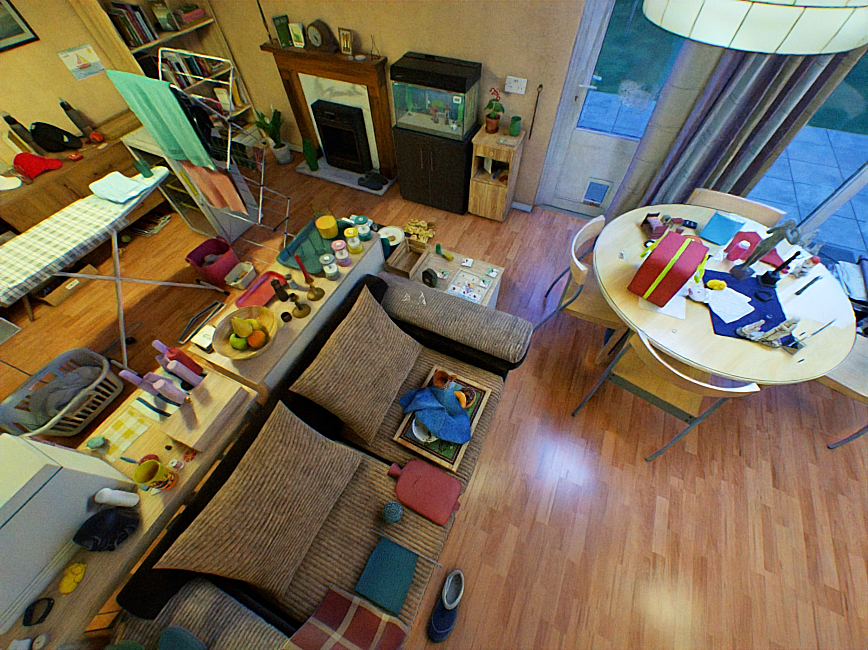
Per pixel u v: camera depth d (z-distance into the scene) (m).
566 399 2.183
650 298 1.613
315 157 3.525
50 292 2.771
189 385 1.457
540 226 3.124
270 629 1.107
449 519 1.438
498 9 2.201
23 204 2.323
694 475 1.917
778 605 1.595
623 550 1.726
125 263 2.949
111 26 2.492
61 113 2.647
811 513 1.802
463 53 2.475
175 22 2.828
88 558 1.128
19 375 2.351
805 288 1.634
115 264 2.084
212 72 3.263
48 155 2.569
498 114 2.627
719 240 1.857
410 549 1.363
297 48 2.852
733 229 1.781
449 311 1.769
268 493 1.200
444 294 1.861
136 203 1.957
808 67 1.692
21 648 0.990
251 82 3.477
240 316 1.564
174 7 3.027
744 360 1.484
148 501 1.222
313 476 1.324
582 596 1.626
